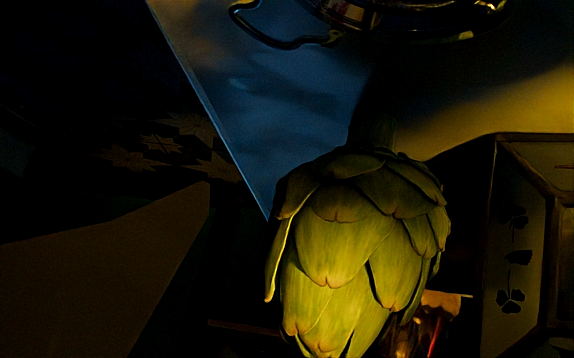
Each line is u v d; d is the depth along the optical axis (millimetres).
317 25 374
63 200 2714
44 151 2705
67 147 2632
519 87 388
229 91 449
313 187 392
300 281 385
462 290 492
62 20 1912
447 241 491
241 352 2765
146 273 96
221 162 2490
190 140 2387
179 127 2319
